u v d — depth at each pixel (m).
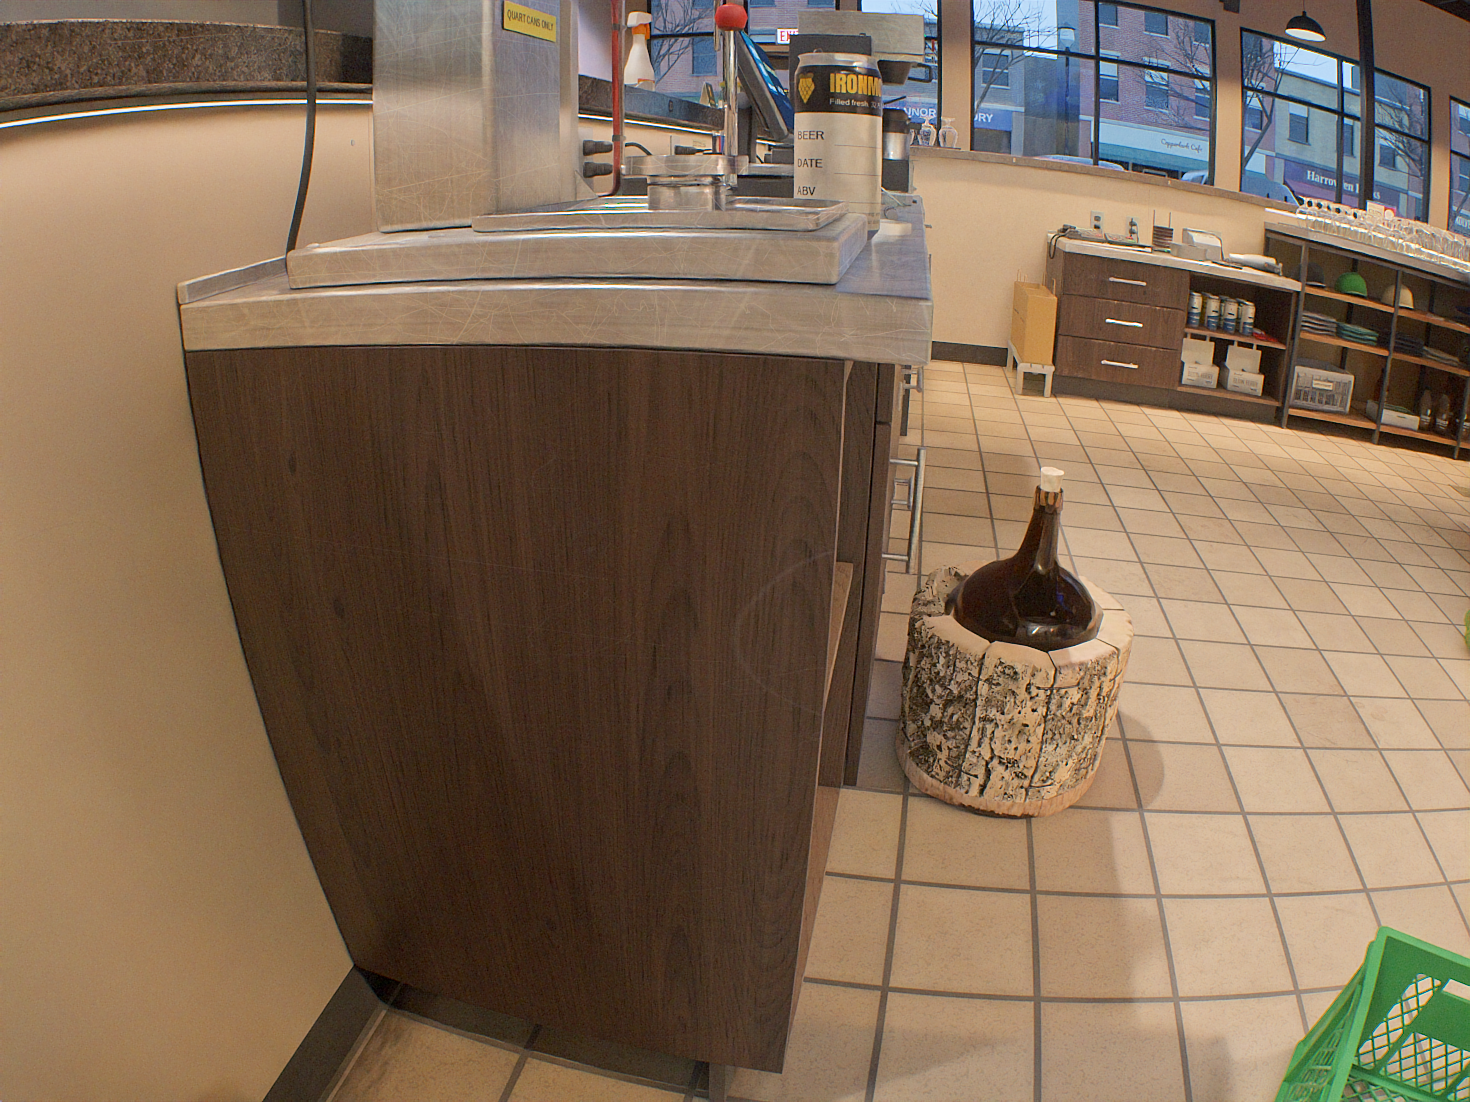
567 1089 0.859
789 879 0.664
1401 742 1.331
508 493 0.581
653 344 0.516
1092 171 3.645
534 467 0.568
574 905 0.738
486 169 0.597
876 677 1.678
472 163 0.596
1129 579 2.044
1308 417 3.352
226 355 0.593
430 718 0.684
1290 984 0.886
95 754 0.533
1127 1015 0.906
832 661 0.861
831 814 1.154
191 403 0.623
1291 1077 0.724
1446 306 3.312
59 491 0.491
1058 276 3.551
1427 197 6.836
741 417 0.523
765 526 0.547
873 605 1.108
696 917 0.707
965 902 1.131
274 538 0.651
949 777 1.309
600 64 8.160
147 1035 0.548
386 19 0.559
